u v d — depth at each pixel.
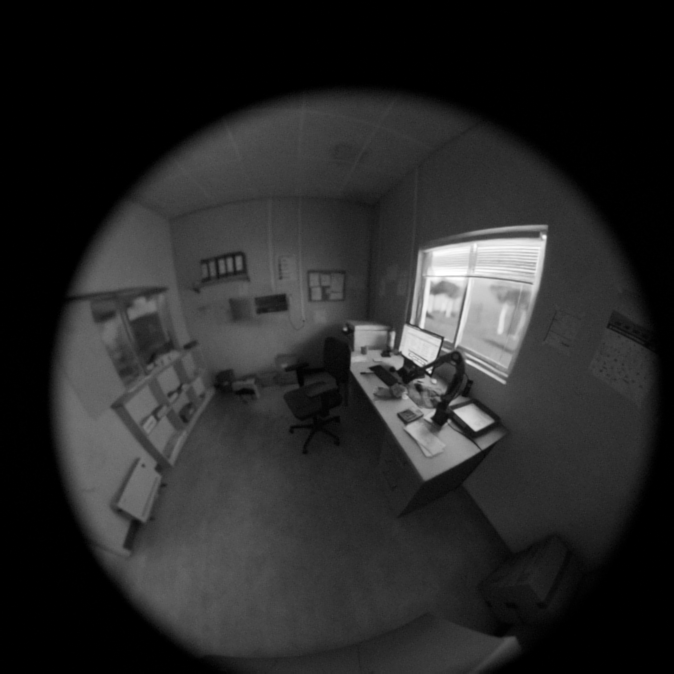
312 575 0.706
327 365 1.604
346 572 0.740
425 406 1.038
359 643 0.333
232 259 1.454
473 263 0.836
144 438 0.864
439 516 1.045
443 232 0.935
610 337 0.221
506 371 0.902
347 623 0.462
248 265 1.738
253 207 1.269
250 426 1.819
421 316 1.630
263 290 2.022
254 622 0.375
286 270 1.975
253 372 2.653
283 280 2.043
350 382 2.341
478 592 0.511
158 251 0.863
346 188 1.285
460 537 0.876
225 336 2.156
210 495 1.034
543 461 0.595
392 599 0.585
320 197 1.463
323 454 1.570
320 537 0.932
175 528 0.690
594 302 0.251
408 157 0.666
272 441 1.659
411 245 1.337
